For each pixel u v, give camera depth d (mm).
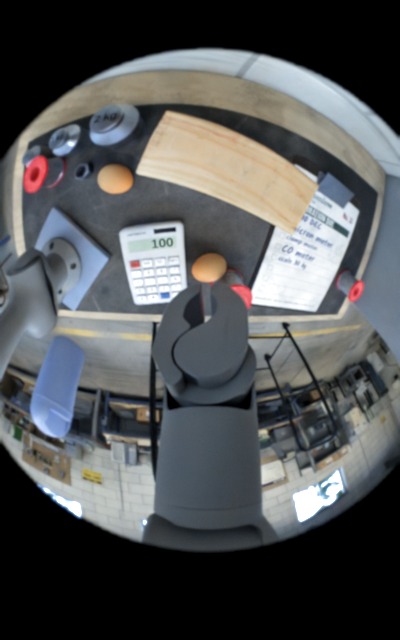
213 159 155
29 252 148
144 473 1654
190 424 84
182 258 296
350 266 377
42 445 1224
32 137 86
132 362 1816
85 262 268
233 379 111
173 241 276
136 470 1662
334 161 219
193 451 70
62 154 125
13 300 124
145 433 2269
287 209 198
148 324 1548
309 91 94
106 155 184
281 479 1663
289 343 2024
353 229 311
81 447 1581
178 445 75
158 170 156
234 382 109
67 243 232
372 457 1398
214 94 143
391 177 202
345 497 844
